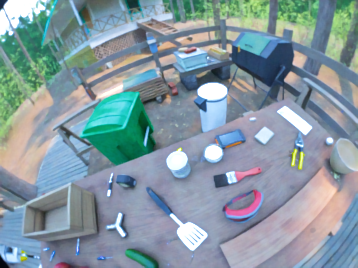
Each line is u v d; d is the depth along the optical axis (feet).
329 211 0.988
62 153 6.580
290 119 2.138
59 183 5.073
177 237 1.346
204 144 2.188
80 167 5.557
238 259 1.002
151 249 1.270
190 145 2.227
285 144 1.856
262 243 1.050
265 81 3.995
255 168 1.695
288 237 0.989
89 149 5.177
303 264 1.730
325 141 1.652
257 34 3.807
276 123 2.166
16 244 2.319
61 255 1.110
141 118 4.396
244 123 2.315
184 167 1.667
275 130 2.075
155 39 7.078
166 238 1.353
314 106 4.058
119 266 1.110
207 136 2.283
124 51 6.946
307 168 1.496
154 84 7.020
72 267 0.959
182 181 1.842
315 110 4.067
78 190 1.511
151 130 4.893
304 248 0.850
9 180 3.114
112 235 1.415
